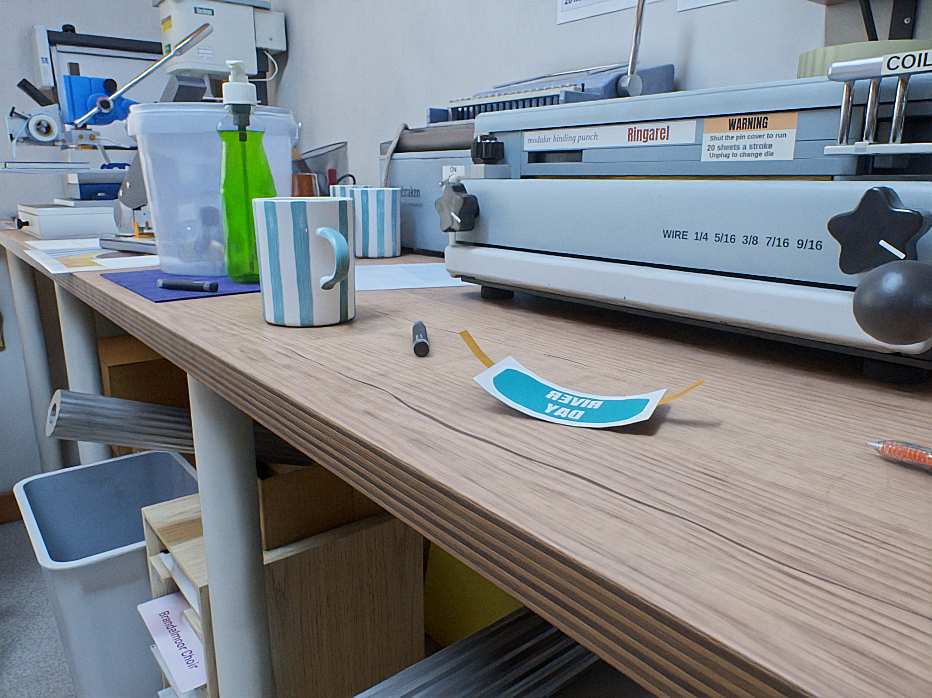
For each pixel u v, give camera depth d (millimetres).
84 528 1335
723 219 465
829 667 173
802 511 254
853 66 435
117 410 799
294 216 535
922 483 277
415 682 384
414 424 343
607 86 920
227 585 747
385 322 582
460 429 336
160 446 838
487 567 262
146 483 1395
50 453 2075
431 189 1025
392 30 1552
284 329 556
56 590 1020
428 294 720
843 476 284
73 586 1008
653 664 204
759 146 517
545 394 378
